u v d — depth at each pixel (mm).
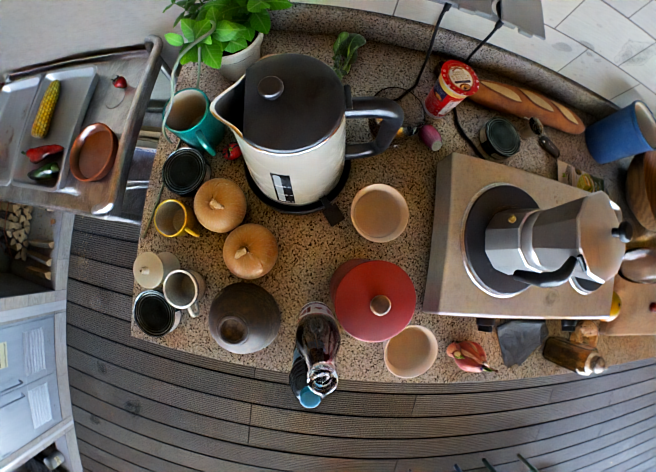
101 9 403
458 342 444
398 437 1277
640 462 1187
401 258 455
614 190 468
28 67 560
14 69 552
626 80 330
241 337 374
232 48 367
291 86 244
